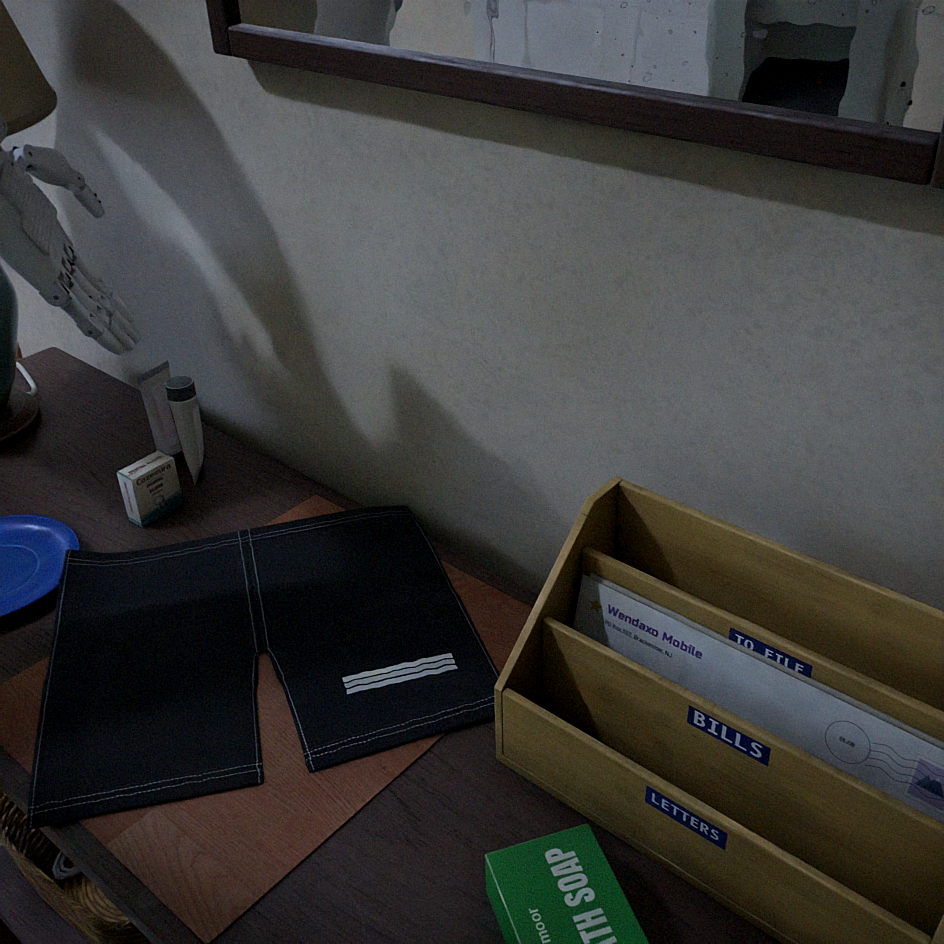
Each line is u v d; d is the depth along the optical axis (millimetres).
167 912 579
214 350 1017
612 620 636
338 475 969
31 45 991
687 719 583
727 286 601
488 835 615
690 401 656
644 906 573
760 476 646
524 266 699
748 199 568
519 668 632
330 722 689
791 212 555
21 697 720
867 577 626
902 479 582
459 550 894
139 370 1143
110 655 749
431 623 767
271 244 877
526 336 727
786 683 568
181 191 932
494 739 677
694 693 577
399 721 687
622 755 580
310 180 807
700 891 580
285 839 615
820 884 511
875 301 546
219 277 953
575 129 623
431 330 790
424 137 707
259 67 787
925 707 523
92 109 970
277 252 877
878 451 584
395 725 685
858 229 535
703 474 676
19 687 728
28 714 707
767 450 634
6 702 717
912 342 542
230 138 850
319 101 760
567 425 739
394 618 773
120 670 734
